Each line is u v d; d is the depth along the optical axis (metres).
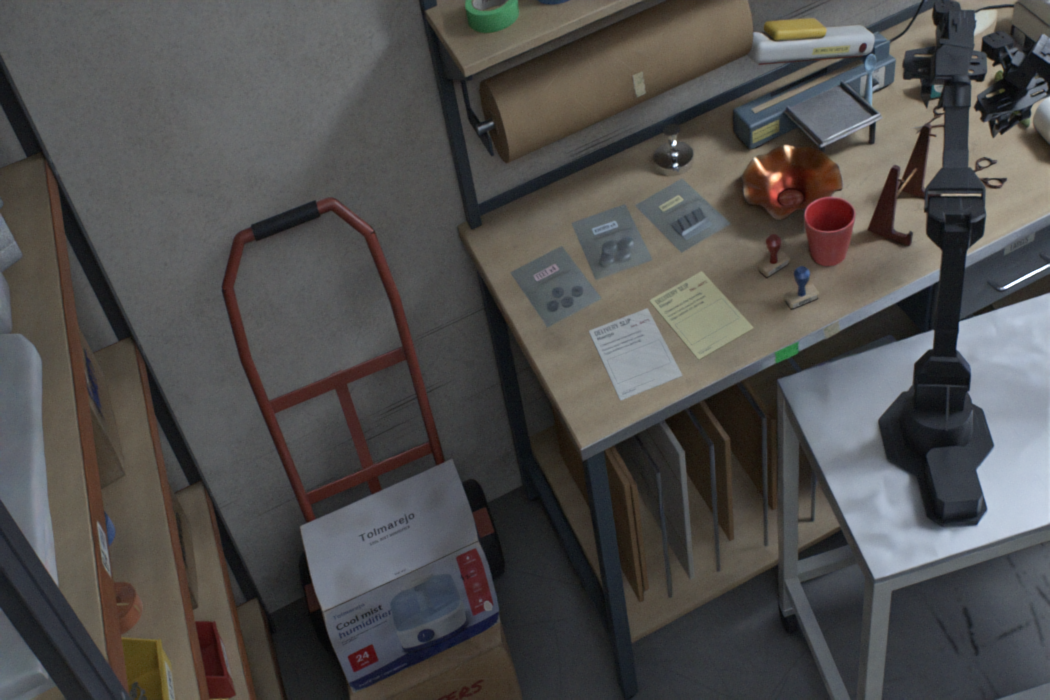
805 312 2.352
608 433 2.234
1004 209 2.448
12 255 1.981
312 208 2.288
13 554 1.166
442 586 2.579
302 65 2.378
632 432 2.253
